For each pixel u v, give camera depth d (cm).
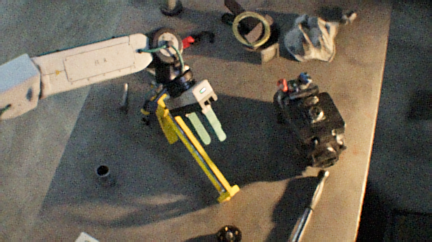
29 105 144.4
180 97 162.0
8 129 296.5
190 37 204.6
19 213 273.8
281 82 180.4
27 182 281.5
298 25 202.0
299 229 168.3
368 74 195.7
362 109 189.3
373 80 194.4
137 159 184.3
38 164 286.0
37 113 300.3
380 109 292.3
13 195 278.5
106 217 175.4
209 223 173.1
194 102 159.9
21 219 272.3
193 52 203.1
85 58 148.6
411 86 298.0
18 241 267.0
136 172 182.2
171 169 182.1
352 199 174.6
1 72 140.9
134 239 171.7
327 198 175.1
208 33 206.2
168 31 158.9
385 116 290.2
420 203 267.2
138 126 190.0
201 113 162.1
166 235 171.9
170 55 158.5
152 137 187.8
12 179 282.6
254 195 176.8
